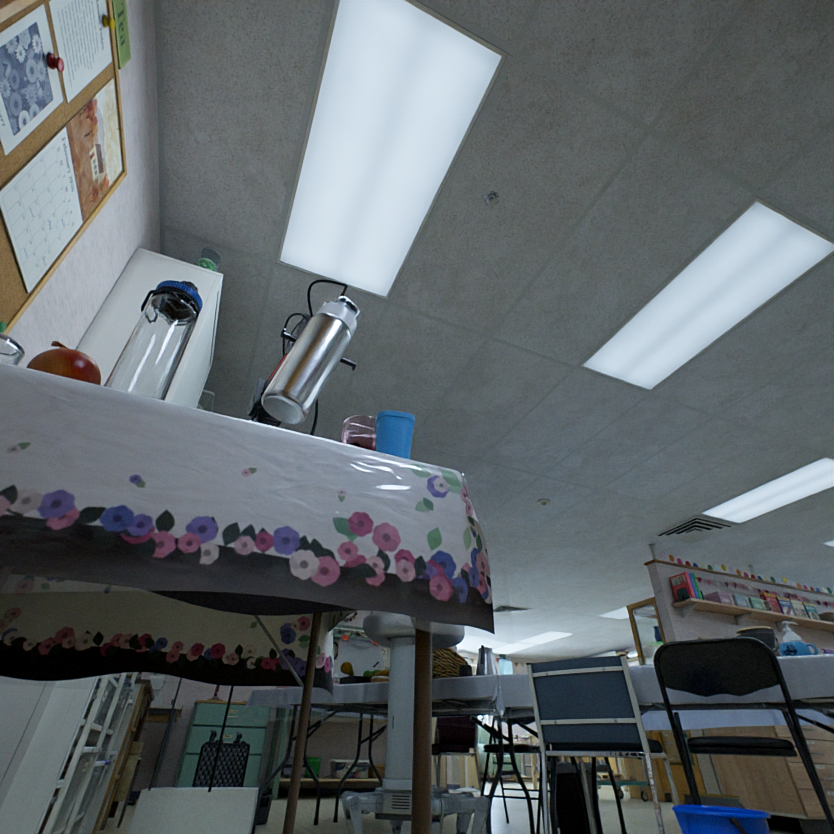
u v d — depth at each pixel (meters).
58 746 1.365
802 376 2.933
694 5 1.510
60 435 0.515
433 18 1.544
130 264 1.880
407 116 1.782
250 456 0.591
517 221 2.122
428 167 1.937
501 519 4.736
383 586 0.566
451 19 1.541
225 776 3.378
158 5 1.529
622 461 3.797
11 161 1.010
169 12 1.545
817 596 5.850
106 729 2.206
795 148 1.851
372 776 5.515
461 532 0.658
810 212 2.063
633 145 1.848
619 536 5.061
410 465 0.686
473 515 0.668
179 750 5.299
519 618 8.047
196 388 2.189
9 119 0.972
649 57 1.618
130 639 1.049
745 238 2.171
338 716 5.518
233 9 1.533
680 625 4.702
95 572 0.453
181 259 2.311
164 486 0.527
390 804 2.052
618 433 3.476
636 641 5.002
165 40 1.604
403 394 3.145
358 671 3.310
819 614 5.517
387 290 2.456
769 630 2.190
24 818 1.233
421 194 2.032
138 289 1.833
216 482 0.553
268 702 3.120
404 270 2.347
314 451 0.634
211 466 0.563
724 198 2.016
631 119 1.772
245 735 5.271
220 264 2.333
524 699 2.341
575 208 2.066
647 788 5.873
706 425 3.377
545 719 2.170
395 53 1.622
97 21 1.200
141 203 1.858
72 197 1.281
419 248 2.246
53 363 0.580
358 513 0.609
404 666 2.312
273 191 2.026
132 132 1.604
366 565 0.573
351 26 1.564
